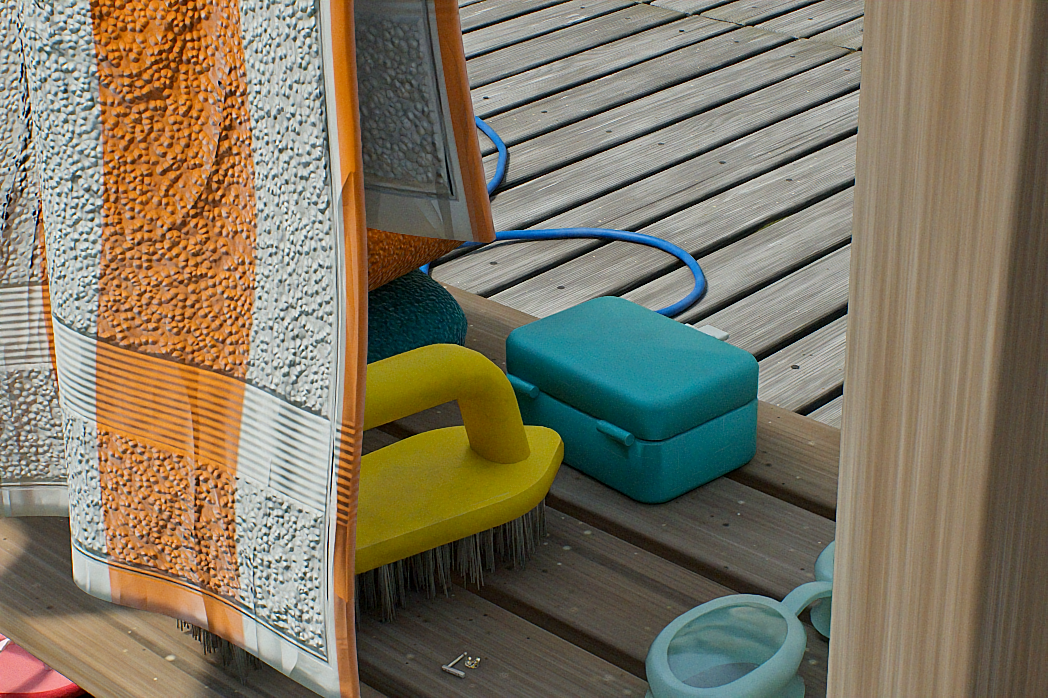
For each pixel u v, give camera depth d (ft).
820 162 7.506
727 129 7.889
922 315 1.147
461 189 1.596
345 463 1.616
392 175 1.633
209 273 1.672
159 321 1.710
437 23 1.543
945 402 1.156
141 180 1.656
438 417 2.657
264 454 1.703
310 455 1.651
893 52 1.099
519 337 2.533
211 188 1.638
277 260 1.610
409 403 2.151
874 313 1.172
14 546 2.369
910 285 1.146
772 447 2.556
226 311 1.679
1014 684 1.270
